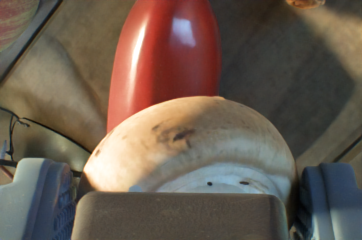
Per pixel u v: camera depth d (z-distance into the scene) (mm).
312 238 208
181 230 154
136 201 161
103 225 155
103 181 222
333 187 219
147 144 219
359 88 414
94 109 488
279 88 434
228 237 152
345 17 410
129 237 152
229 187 222
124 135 223
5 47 473
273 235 153
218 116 223
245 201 161
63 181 226
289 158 230
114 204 160
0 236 202
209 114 222
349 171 226
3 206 212
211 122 221
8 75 514
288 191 230
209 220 156
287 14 423
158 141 219
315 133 430
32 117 510
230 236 152
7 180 530
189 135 218
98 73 481
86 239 152
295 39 424
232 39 440
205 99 228
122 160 220
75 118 495
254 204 160
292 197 232
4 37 462
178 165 217
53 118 503
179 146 217
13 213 209
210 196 162
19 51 507
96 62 480
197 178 221
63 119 499
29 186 219
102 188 222
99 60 479
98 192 163
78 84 489
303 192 227
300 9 419
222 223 155
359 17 407
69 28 484
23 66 504
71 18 482
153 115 224
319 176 224
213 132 219
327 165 228
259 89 439
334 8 411
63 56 490
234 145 219
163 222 155
